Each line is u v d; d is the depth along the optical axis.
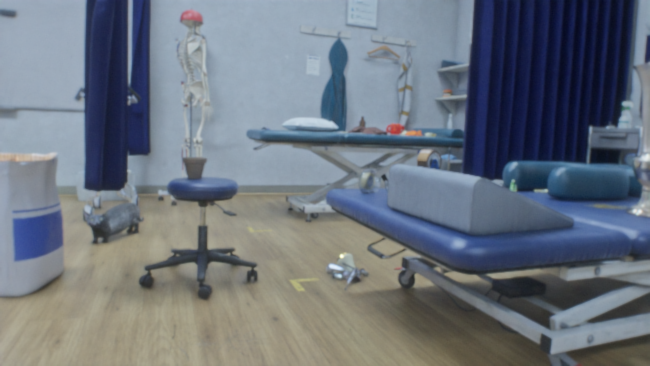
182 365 1.328
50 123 4.110
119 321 1.602
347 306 1.848
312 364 1.372
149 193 4.482
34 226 1.789
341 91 5.007
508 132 3.016
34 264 1.799
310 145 3.507
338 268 2.232
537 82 3.090
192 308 1.755
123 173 1.932
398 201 1.402
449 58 5.535
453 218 1.163
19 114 4.011
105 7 1.692
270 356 1.409
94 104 1.712
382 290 2.055
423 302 1.925
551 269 1.309
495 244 1.070
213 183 1.957
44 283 1.875
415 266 1.975
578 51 3.193
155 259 2.372
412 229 1.251
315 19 4.885
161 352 1.398
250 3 4.624
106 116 1.808
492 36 2.972
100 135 1.723
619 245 1.211
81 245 2.566
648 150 1.509
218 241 2.811
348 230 3.291
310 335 1.569
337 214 3.911
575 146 3.240
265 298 1.897
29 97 4.013
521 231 1.197
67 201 3.954
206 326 1.601
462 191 1.131
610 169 1.899
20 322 1.543
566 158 3.297
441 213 1.207
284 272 2.257
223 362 1.358
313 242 2.893
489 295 2.039
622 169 1.941
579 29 3.181
